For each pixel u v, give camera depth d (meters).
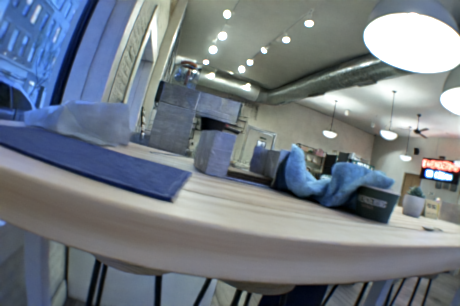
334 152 9.113
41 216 0.152
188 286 1.423
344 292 2.322
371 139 10.018
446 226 0.591
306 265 0.202
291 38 4.412
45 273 0.496
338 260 0.210
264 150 0.689
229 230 0.184
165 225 0.173
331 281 0.210
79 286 1.269
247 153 8.858
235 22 4.371
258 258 0.191
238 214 0.231
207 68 7.767
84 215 0.160
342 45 4.000
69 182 0.170
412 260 0.242
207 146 0.542
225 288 2.063
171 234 0.174
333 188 0.477
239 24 4.415
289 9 3.454
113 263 0.645
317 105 8.537
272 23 4.056
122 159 0.359
